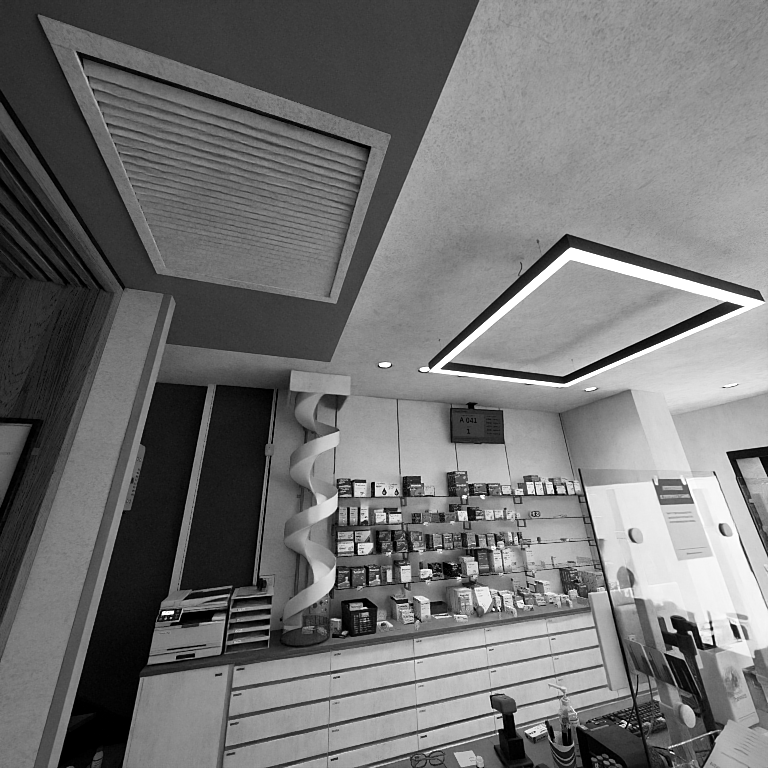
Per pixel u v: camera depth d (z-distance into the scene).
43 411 1.068
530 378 2.733
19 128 0.777
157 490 2.804
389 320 2.185
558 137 1.123
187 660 2.113
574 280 1.839
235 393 3.220
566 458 4.189
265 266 1.264
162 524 2.731
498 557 3.206
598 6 0.830
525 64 0.936
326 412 3.410
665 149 1.169
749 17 0.855
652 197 1.351
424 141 1.126
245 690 2.090
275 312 1.545
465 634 2.619
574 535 3.815
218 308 1.505
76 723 2.103
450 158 1.183
